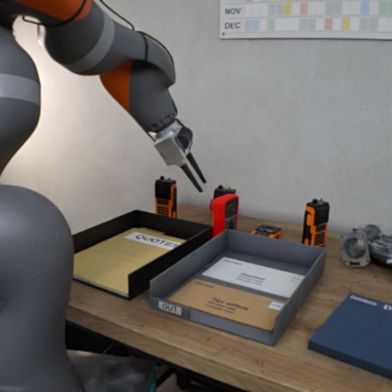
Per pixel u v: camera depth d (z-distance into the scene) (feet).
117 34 2.686
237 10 4.116
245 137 4.434
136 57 2.834
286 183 4.329
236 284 3.082
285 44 3.988
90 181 5.710
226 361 2.267
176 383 5.491
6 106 1.935
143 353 2.748
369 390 2.026
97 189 5.679
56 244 2.003
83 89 5.388
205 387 5.521
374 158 3.833
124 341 2.609
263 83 4.194
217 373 2.293
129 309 2.763
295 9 3.836
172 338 2.465
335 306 2.814
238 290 2.977
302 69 3.967
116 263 3.329
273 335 2.374
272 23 3.977
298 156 4.197
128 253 3.515
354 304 2.719
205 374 2.339
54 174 6.041
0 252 1.854
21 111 1.992
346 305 2.709
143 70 3.049
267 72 4.146
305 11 3.796
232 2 4.120
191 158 3.623
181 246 3.315
